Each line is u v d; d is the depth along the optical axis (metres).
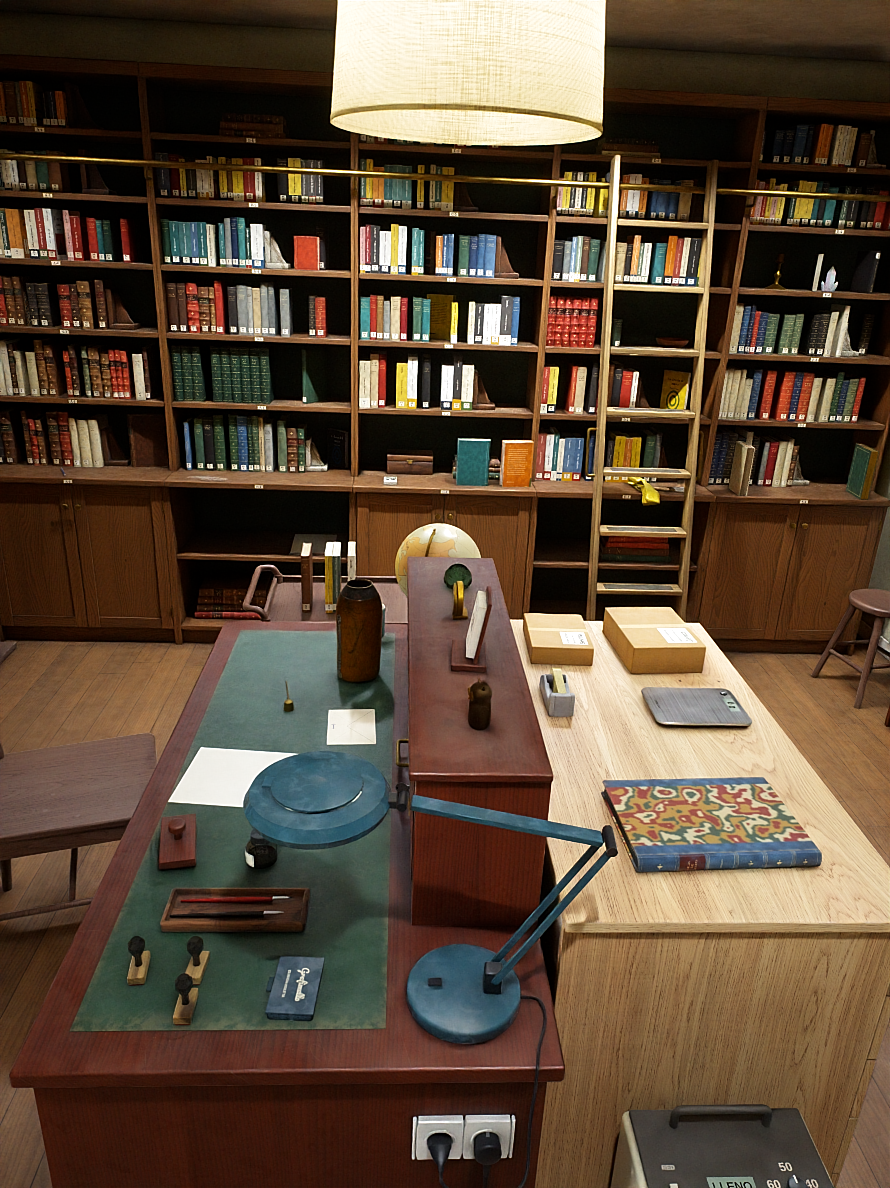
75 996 1.321
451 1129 1.290
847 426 4.094
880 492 4.483
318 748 1.991
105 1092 1.244
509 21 1.293
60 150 3.755
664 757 1.831
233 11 3.404
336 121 1.571
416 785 1.379
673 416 3.635
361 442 4.294
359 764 1.272
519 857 1.441
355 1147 1.311
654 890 1.447
